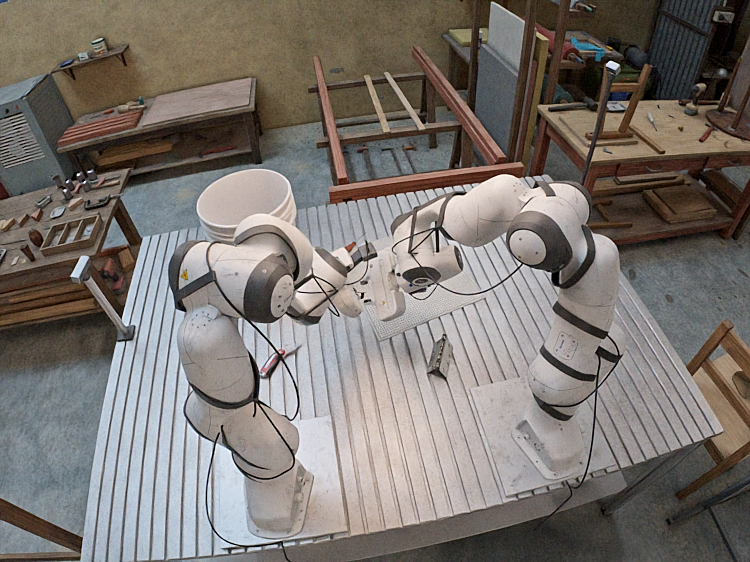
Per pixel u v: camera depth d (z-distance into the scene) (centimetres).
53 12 299.1
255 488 98.9
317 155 387.2
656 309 253.6
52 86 334.4
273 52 371.7
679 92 389.1
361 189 229.1
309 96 409.1
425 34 382.4
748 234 295.5
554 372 84.8
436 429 119.7
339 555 156.1
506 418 119.0
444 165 366.1
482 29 377.4
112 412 127.6
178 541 101.2
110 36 327.9
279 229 74.3
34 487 195.3
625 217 282.3
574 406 97.1
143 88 369.2
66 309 242.4
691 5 338.4
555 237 70.7
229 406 71.2
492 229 84.2
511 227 74.5
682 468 187.7
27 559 141.9
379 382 130.7
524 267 158.8
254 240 72.8
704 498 176.4
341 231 179.0
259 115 413.6
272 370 134.7
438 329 142.5
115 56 341.6
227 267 65.7
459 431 118.9
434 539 158.4
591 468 107.3
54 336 263.8
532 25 226.4
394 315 122.9
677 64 380.9
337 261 106.0
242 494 108.3
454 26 380.2
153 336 146.2
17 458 205.9
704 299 256.1
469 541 176.9
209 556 99.6
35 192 248.1
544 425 104.9
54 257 202.6
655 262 280.1
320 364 135.9
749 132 236.9
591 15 224.6
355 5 353.6
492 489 107.5
